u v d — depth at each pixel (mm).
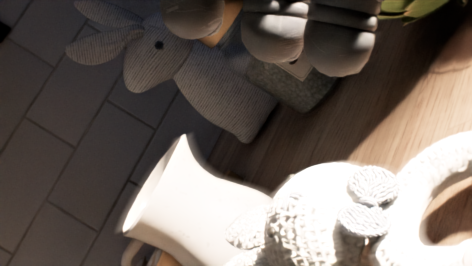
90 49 618
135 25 631
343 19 149
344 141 433
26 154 771
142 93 843
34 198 761
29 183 764
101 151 804
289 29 170
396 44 444
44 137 784
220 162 760
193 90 646
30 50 806
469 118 297
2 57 791
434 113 334
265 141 625
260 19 170
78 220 772
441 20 391
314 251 258
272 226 273
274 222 273
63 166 783
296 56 182
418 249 232
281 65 505
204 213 387
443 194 282
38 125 786
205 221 386
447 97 330
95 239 773
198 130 856
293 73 507
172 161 388
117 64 842
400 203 256
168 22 180
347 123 447
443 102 331
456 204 268
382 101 410
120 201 796
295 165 500
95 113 815
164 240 390
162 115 844
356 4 149
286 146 552
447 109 323
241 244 332
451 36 364
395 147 355
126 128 823
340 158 423
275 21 169
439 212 277
